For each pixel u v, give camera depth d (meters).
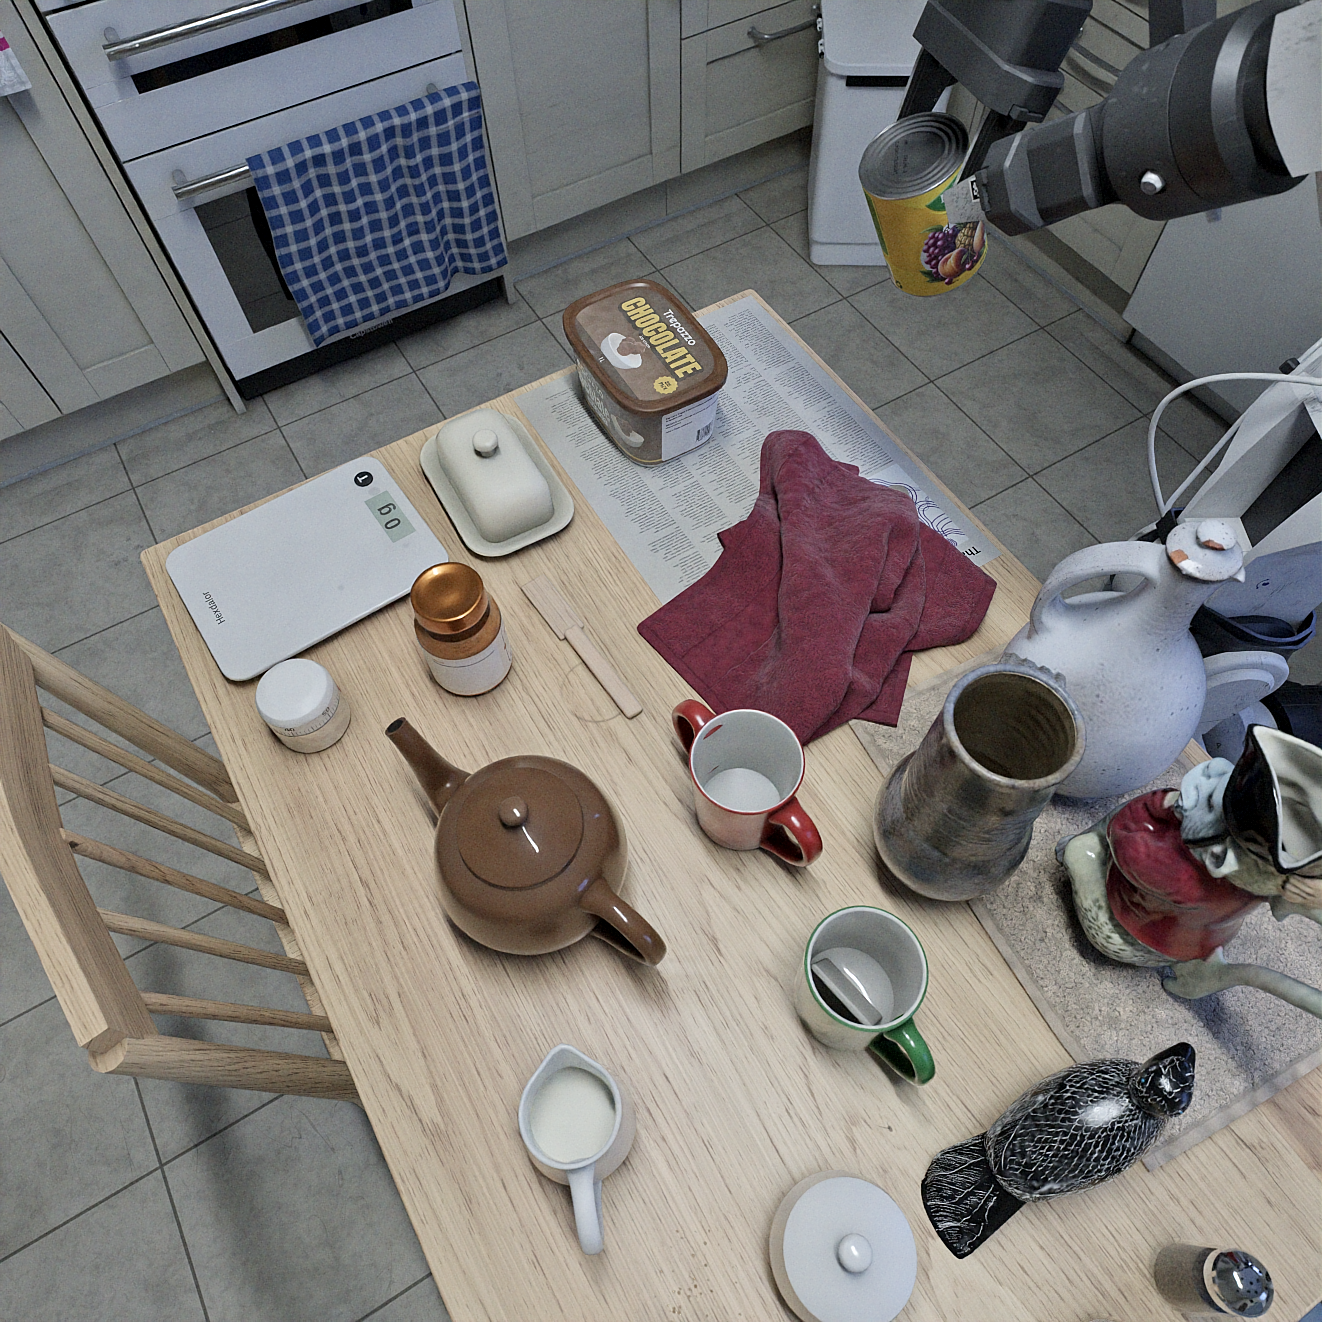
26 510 1.923
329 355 2.070
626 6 1.826
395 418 2.027
